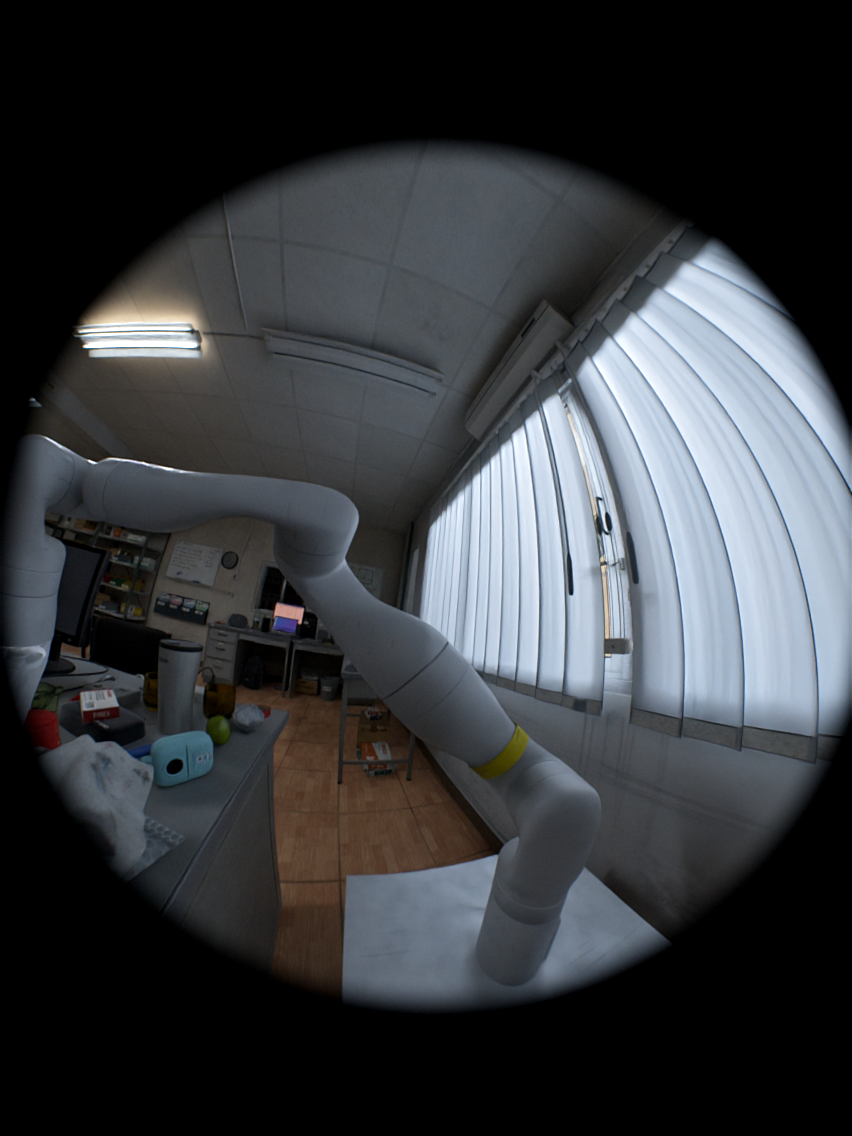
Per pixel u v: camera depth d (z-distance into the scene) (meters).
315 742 1.476
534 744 0.225
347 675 1.226
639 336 0.404
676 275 0.232
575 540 0.666
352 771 1.208
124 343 0.534
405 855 0.616
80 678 0.226
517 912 0.108
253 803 0.279
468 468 1.621
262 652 2.665
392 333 1.000
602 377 0.553
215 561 2.707
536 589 0.811
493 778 0.208
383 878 0.222
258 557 3.001
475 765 0.208
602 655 0.519
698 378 0.278
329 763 1.242
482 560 1.215
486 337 0.988
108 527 1.712
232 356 0.977
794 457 0.143
